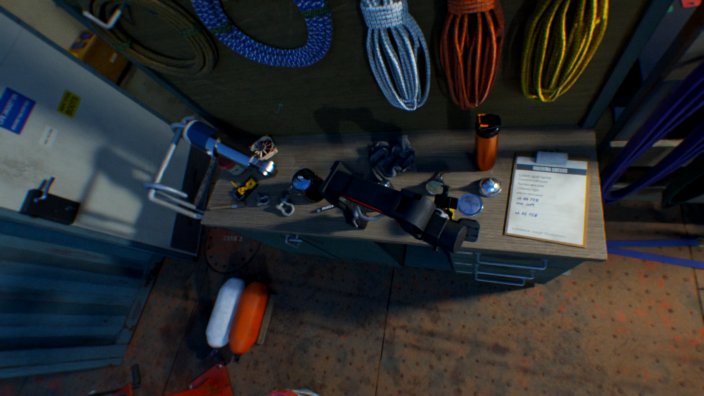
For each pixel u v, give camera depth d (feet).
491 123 2.745
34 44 5.191
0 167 4.492
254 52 2.926
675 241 4.818
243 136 4.875
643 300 4.666
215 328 6.099
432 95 3.267
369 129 4.088
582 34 2.138
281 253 6.976
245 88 3.686
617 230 5.126
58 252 6.067
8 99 4.726
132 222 6.207
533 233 3.018
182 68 3.364
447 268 5.348
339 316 6.007
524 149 3.394
